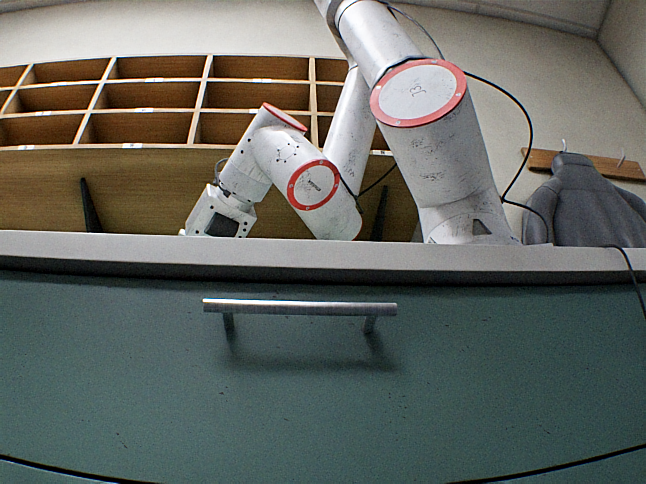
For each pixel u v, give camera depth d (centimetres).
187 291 49.3
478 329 48.8
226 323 46.0
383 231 122.4
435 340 47.8
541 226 120.4
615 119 174.2
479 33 201.2
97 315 46.8
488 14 214.0
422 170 60.0
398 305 50.0
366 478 39.3
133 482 38.0
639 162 159.4
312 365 45.5
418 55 62.2
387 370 45.6
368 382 44.8
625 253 51.9
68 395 41.4
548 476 39.2
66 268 49.4
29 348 43.7
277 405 42.9
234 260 49.5
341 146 82.1
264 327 47.6
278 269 49.7
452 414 43.2
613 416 42.7
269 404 43.0
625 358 47.0
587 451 40.5
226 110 107.9
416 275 51.0
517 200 141.0
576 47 207.9
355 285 51.1
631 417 42.5
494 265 51.2
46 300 47.1
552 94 178.1
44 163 101.5
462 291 51.4
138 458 38.7
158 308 47.9
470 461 40.4
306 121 110.1
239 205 80.4
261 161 74.3
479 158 60.5
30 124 106.6
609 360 46.8
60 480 36.3
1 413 39.1
